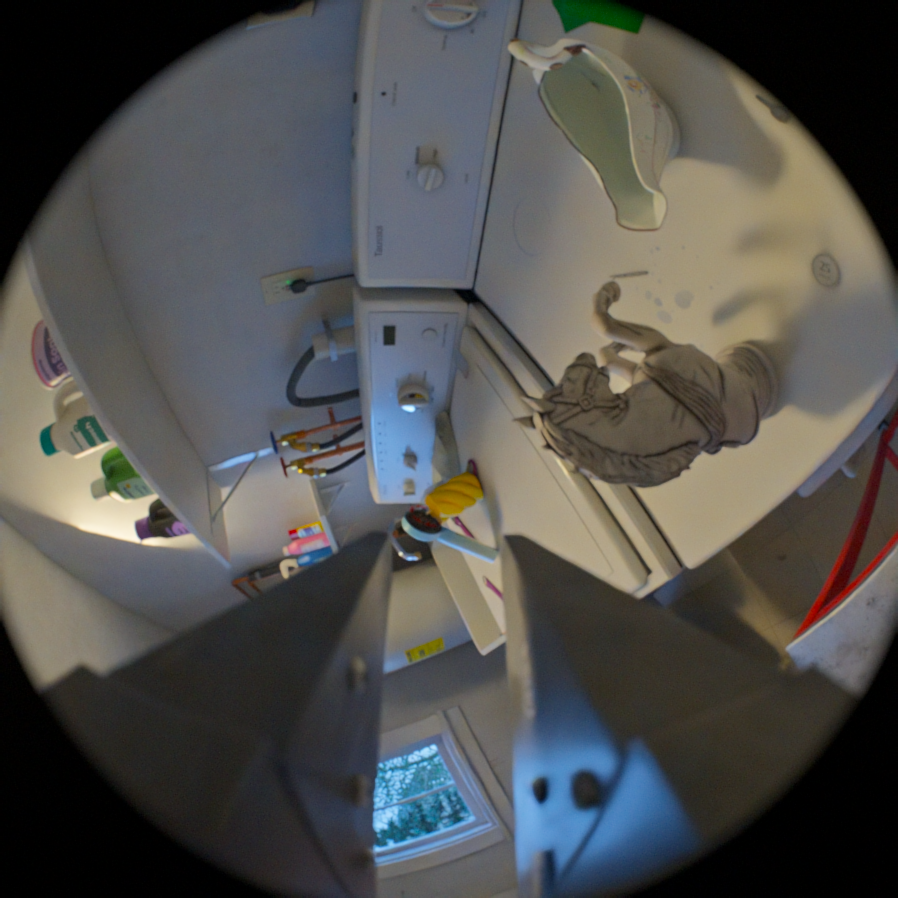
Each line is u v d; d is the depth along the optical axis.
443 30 0.257
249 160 0.468
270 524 1.355
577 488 0.487
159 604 1.452
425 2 0.213
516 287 0.498
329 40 0.330
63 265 0.287
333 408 1.057
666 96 0.180
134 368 0.581
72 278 0.322
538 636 0.054
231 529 1.269
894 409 0.466
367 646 0.060
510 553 0.083
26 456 0.568
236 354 0.777
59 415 0.477
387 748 1.628
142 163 0.352
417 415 0.857
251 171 0.488
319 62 0.365
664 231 0.261
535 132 0.340
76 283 0.337
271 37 0.277
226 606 1.758
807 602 0.822
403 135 0.389
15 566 0.593
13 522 0.635
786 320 0.189
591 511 0.470
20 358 0.415
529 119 0.336
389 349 0.701
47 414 0.557
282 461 1.065
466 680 1.935
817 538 0.788
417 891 1.032
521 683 0.063
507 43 0.277
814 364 0.177
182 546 1.207
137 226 0.439
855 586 0.164
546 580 0.065
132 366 0.571
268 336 0.786
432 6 0.208
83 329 0.374
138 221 0.434
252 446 1.019
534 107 0.319
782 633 0.922
